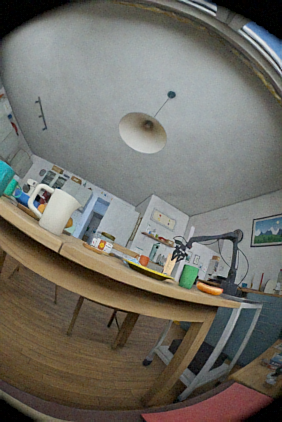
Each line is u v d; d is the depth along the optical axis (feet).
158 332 4.425
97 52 2.491
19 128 8.207
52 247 0.800
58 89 4.408
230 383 0.505
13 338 1.139
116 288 1.111
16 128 7.248
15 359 0.742
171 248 11.521
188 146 5.918
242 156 4.787
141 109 4.935
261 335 2.084
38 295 3.271
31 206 0.950
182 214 12.476
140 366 2.066
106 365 1.794
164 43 1.872
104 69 3.292
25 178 12.148
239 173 5.728
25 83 3.652
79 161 11.250
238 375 0.609
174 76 3.031
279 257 3.807
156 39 1.777
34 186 7.038
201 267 18.121
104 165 10.511
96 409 0.548
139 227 10.860
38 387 0.510
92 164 11.001
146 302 1.175
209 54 1.744
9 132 6.579
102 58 2.776
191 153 6.236
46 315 2.582
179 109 4.304
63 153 10.782
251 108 2.720
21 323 1.677
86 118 6.284
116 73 3.435
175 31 1.317
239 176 5.893
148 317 5.911
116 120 5.963
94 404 0.646
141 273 1.333
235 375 0.627
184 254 3.162
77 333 2.574
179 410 0.246
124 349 2.664
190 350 1.229
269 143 3.377
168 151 6.794
